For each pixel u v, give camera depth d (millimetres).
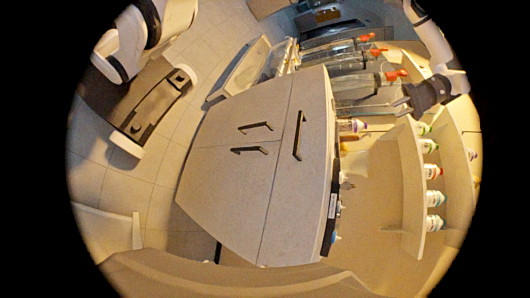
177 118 679
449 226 197
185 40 607
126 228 293
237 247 284
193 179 543
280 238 243
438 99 155
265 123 350
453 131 235
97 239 154
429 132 378
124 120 316
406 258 292
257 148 326
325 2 4261
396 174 484
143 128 381
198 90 790
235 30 1010
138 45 120
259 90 532
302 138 317
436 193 256
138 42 114
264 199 304
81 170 189
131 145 345
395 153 519
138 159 476
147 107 397
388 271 313
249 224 296
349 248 475
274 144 357
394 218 414
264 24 1482
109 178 325
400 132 482
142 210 466
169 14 108
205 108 859
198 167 555
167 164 631
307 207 244
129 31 81
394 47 688
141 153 409
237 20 1004
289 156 316
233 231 312
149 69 375
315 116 321
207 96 864
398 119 489
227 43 954
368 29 1809
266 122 349
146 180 512
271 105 438
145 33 104
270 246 246
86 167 215
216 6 725
